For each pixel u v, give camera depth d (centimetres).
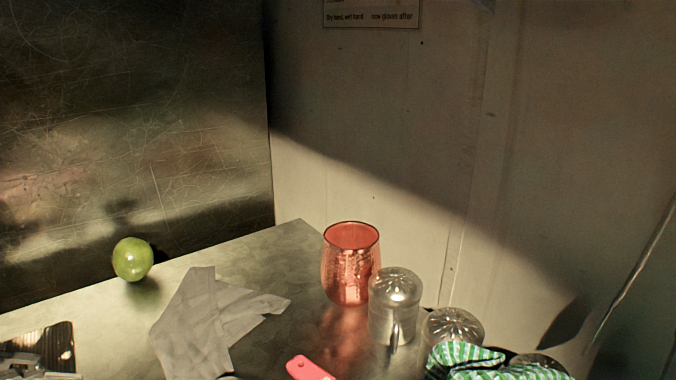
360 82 57.1
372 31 52.1
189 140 69.0
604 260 33.0
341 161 66.6
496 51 37.6
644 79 26.7
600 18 28.2
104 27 53.4
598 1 27.9
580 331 36.5
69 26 50.2
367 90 56.3
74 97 54.1
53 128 53.5
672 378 29.3
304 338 49.0
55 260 59.6
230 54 68.2
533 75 35.0
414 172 52.5
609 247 32.4
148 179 66.4
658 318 29.5
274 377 42.9
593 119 31.2
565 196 35.2
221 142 73.2
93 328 48.2
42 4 46.9
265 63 81.6
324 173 72.3
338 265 49.4
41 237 57.0
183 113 66.6
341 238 56.6
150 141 64.4
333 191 71.2
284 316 52.9
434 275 54.1
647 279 29.8
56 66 50.9
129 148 62.5
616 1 26.8
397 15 47.2
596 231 33.2
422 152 50.3
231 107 72.0
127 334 47.8
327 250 50.4
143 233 68.9
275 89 80.6
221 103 70.5
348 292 50.4
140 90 60.4
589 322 35.4
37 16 47.1
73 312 50.8
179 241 74.3
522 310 42.5
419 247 55.3
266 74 82.5
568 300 37.1
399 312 45.0
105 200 62.5
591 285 34.6
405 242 57.7
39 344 44.1
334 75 62.1
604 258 33.0
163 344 44.6
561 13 30.9
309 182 78.0
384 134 55.7
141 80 60.0
